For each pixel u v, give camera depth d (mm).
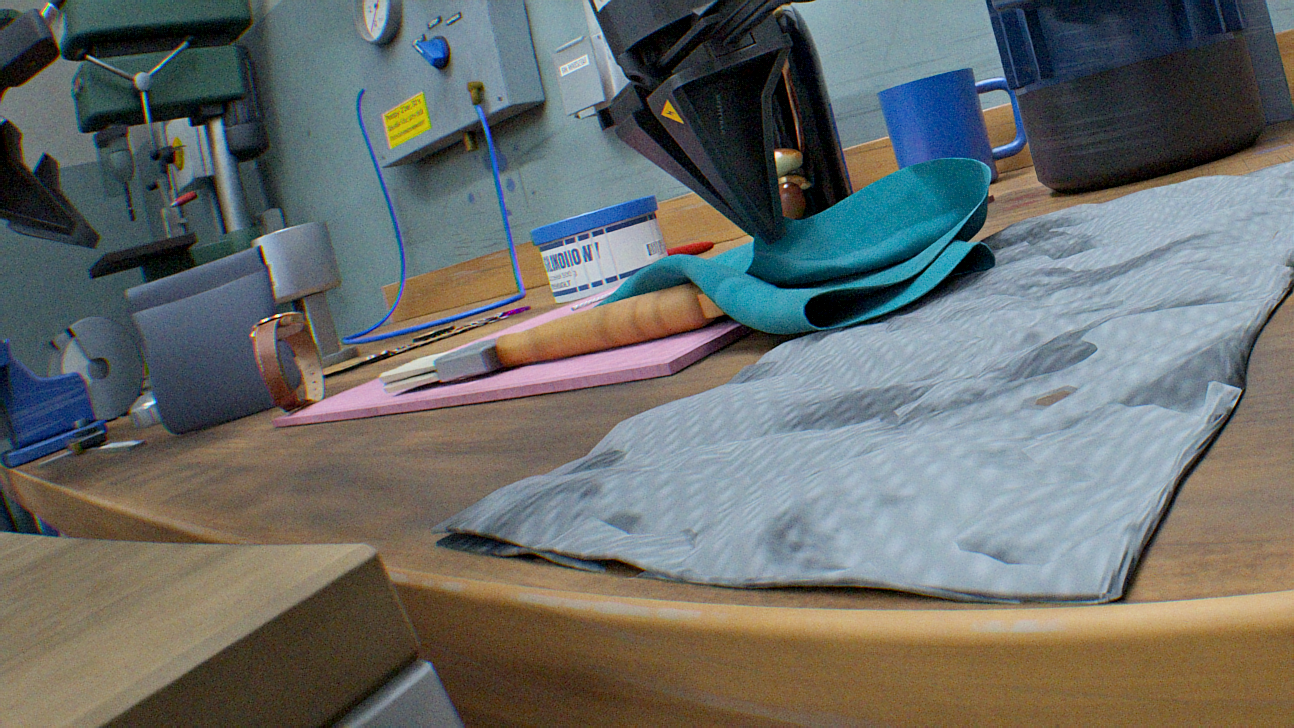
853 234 379
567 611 116
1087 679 88
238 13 1172
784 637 101
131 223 1594
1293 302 181
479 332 617
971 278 294
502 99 965
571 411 252
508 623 123
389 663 79
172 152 1327
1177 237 273
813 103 456
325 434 310
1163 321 179
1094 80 461
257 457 288
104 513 253
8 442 1139
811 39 471
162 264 1023
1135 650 86
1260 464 113
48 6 366
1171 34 463
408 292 1167
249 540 171
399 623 83
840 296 290
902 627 96
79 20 890
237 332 441
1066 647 88
